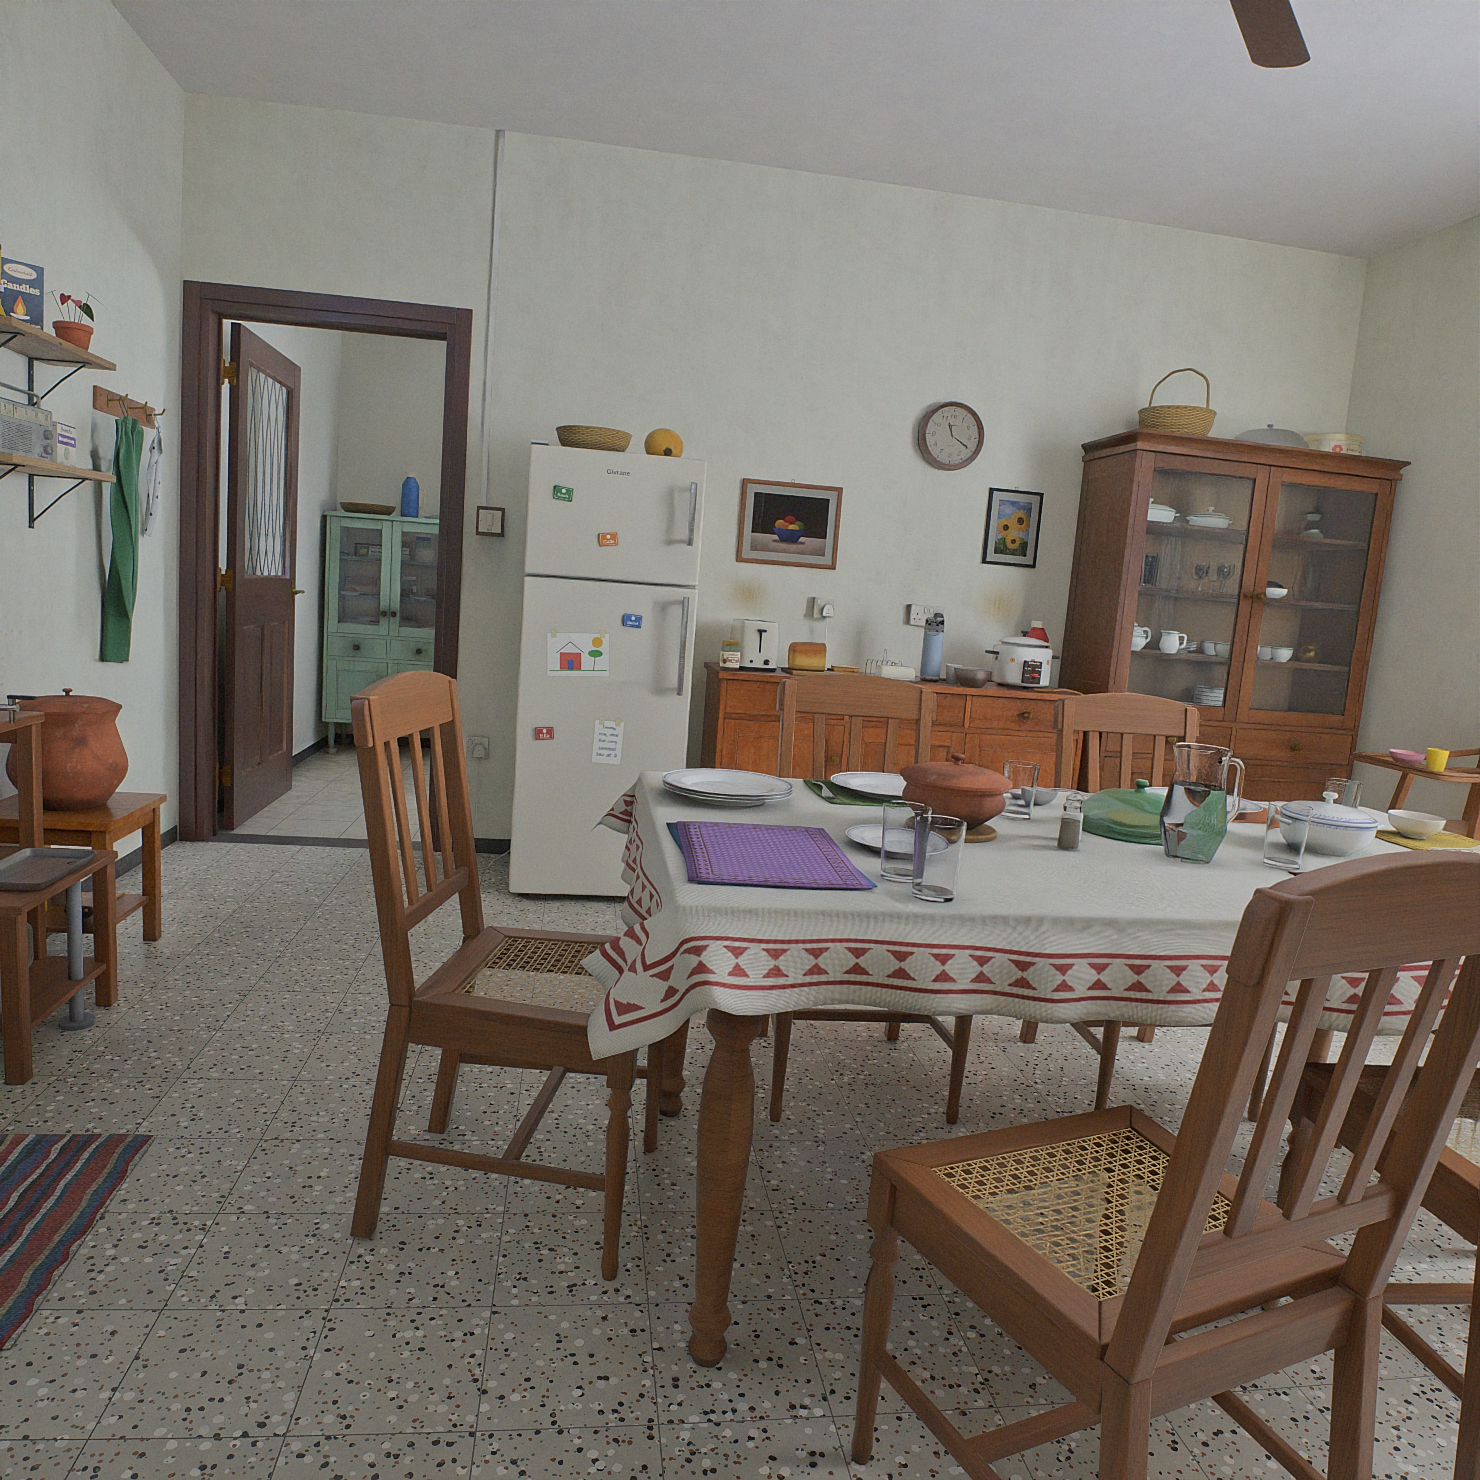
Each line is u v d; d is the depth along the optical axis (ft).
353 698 5.314
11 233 8.725
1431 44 9.073
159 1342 4.823
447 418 13.071
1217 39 9.372
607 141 12.759
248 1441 4.314
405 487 20.117
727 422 13.576
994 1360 5.170
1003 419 14.094
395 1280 5.420
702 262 13.224
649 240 13.091
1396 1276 6.063
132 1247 5.478
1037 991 4.443
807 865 5.048
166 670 12.759
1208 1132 2.895
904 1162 4.264
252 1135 6.679
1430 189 12.039
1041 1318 3.507
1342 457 13.211
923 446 13.847
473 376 13.039
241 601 13.808
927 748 8.592
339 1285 5.341
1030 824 6.541
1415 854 2.951
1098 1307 3.432
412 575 21.258
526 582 11.387
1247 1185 3.116
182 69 11.492
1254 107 10.554
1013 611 14.529
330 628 19.900
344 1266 5.493
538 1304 5.333
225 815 13.980
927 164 12.708
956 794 5.816
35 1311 4.922
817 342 13.584
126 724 11.698
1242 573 13.382
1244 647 13.520
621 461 11.335
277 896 11.492
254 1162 6.378
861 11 9.454
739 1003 4.115
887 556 14.153
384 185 12.549
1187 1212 2.958
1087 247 13.899
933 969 4.361
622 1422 4.603
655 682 11.758
